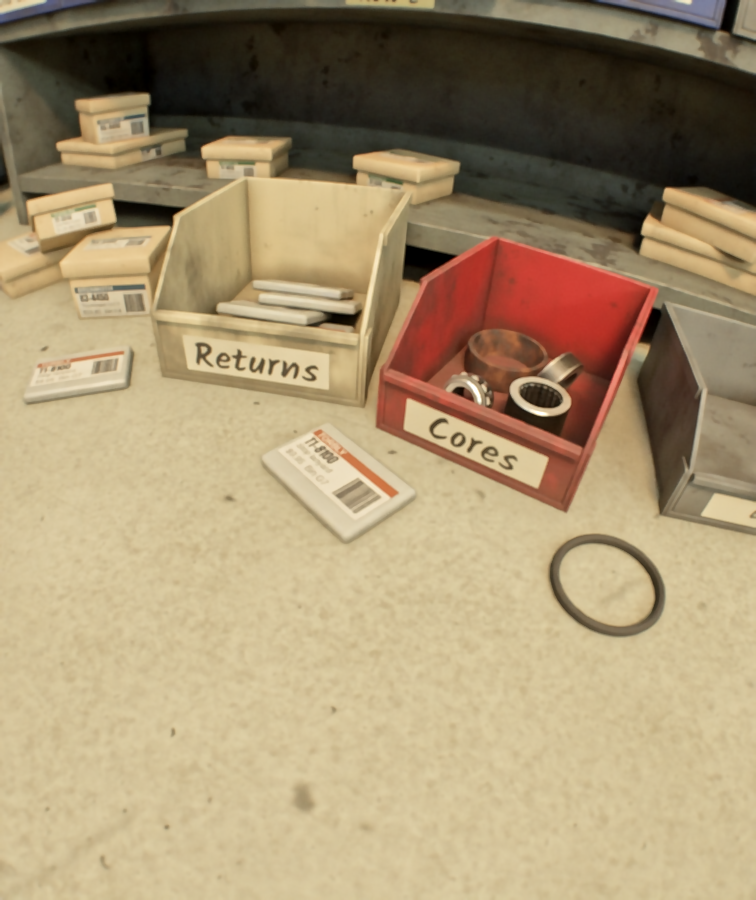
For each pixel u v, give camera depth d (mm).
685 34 274
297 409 332
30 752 157
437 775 174
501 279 387
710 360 370
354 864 147
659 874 145
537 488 284
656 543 270
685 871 145
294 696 193
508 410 308
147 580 226
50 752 159
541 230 448
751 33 253
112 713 176
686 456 270
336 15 421
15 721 165
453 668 209
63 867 130
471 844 155
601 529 275
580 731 189
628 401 375
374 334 343
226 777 165
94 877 130
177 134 604
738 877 141
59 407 313
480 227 434
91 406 317
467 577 246
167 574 230
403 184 462
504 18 309
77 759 160
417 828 158
